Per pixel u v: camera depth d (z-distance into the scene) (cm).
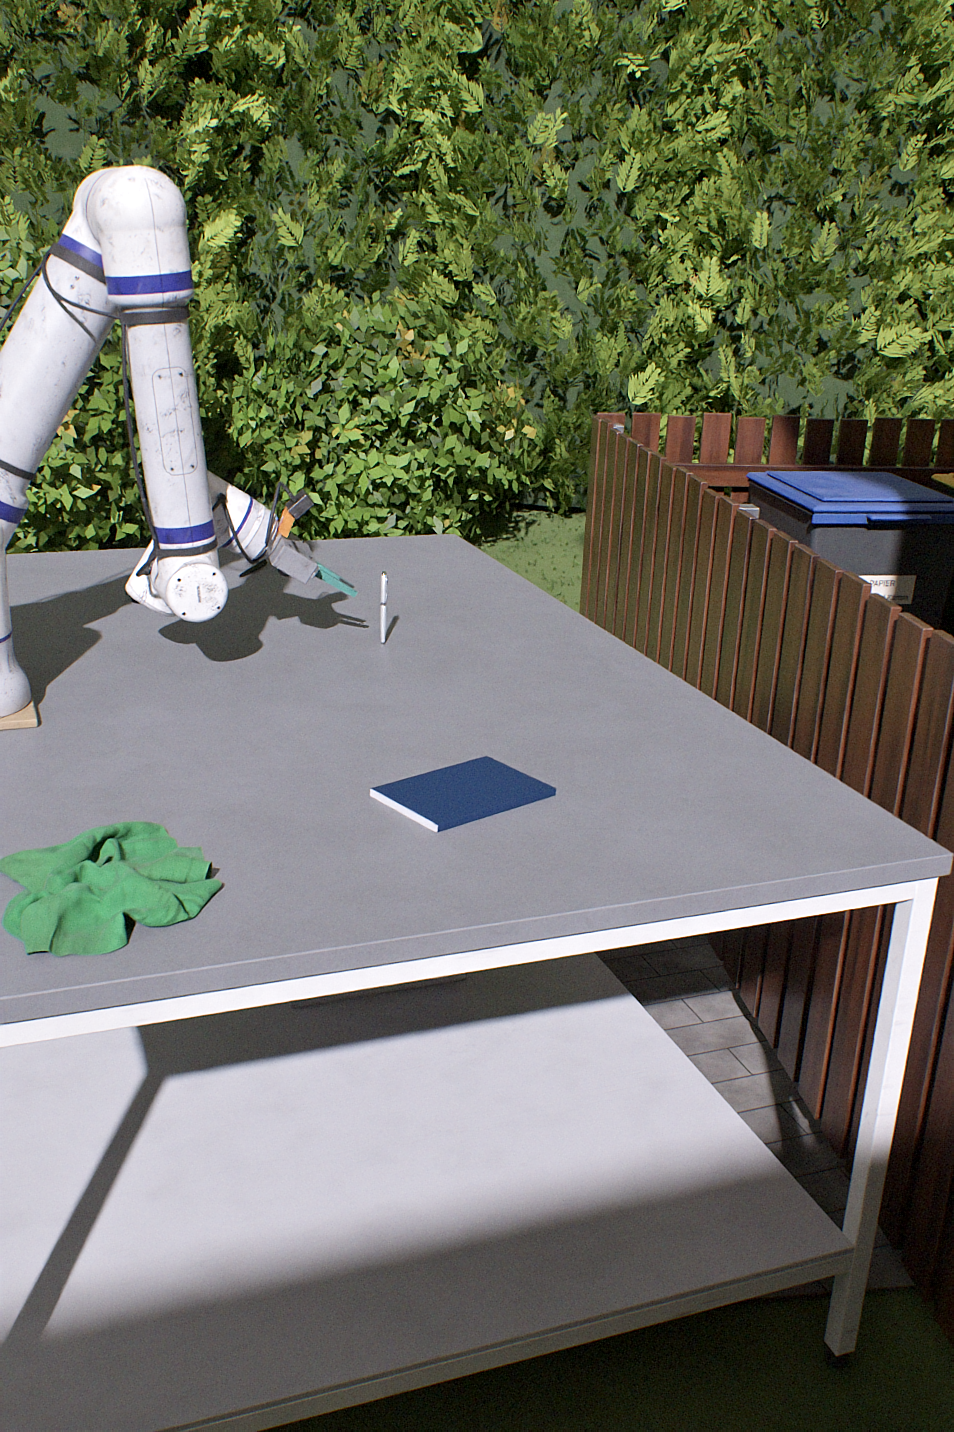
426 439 634.5
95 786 186.3
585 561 430.8
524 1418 195.7
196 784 188.3
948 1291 202.8
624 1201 204.9
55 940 145.7
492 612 275.6
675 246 731.0
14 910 150.7
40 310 208.9
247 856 168.1
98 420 601.5
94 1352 174.0
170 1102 223.3
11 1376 169.8
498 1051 240.7
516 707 222.8
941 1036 207.1
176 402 207.4
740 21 714.4
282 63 699.1
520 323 681.5
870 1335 212.9
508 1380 202.0
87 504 604.4
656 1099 229.2
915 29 677.0
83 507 604.3
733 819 184.1
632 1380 202.9
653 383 701.5
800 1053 261.4
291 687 227.9
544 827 179.4
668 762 202.7
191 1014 145.7
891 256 719.7
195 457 212.0
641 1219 201.4
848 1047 237.6
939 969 204.6
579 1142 217.7
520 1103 226.7
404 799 183.4
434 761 199.5
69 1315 179.6
